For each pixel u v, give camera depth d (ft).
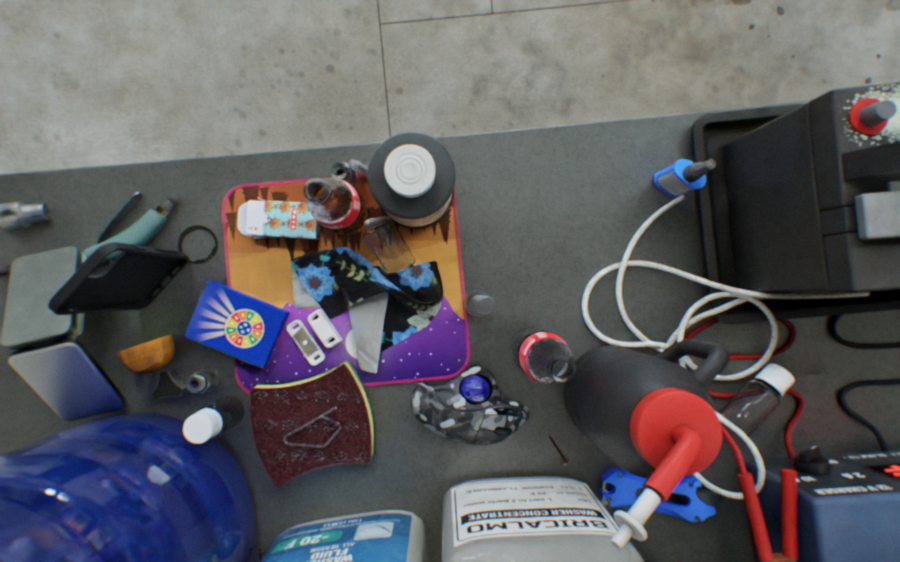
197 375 2.140
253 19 5.102
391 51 5.094
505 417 2.157
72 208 2.277
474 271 2.269
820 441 2.248
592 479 2.242
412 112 5.075
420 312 2.208
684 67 5.091
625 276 2.269
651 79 5.087
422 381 2.254
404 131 5.069
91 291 1.878
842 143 1.647
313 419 2.151
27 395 2.251
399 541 1.941
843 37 5.100
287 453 2.162
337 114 5.074
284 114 5.073
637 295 2.267
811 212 1.779
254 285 2.258
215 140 5.065
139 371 2.117
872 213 1.598
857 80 5.087
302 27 5.100
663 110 5.077
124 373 2.254
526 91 5.082
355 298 2.158
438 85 5.084
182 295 2.265
